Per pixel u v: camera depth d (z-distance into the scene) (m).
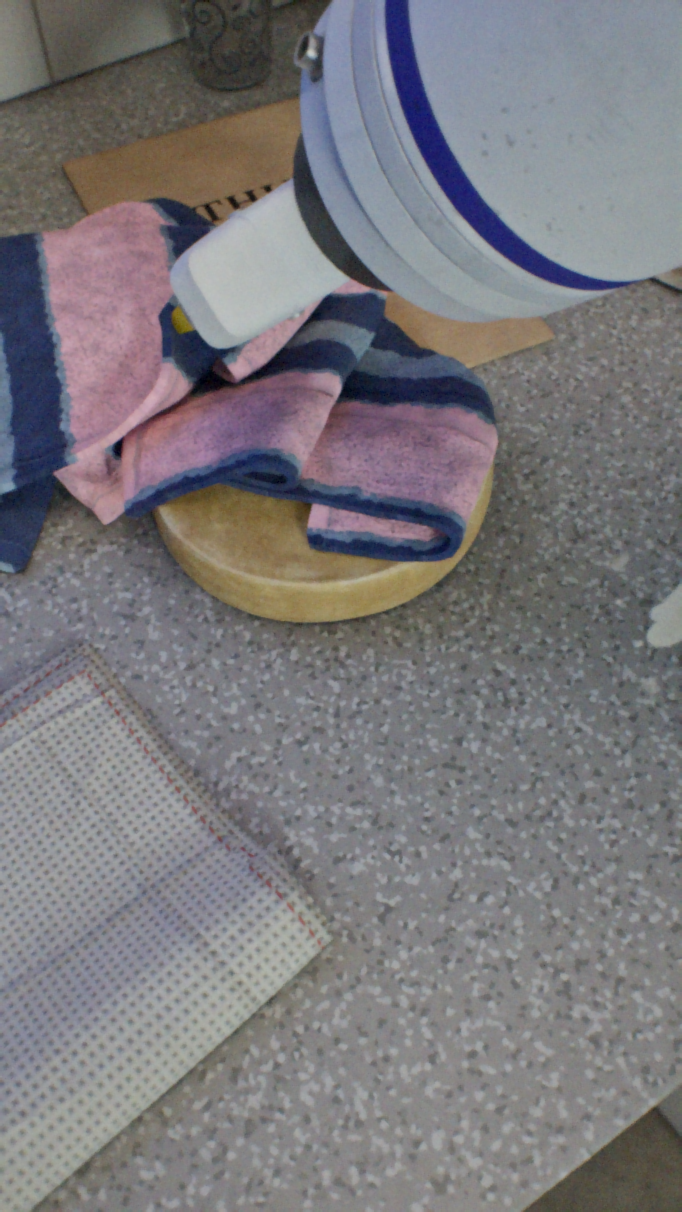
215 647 0.403
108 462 0.444
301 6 0.673
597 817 0.362
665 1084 0.314
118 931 0.334
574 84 0.185
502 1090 0.314
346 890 0.349
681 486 0.443
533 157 0.202
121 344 0.444
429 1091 0.314
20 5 0.582
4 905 0.342
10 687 0.392
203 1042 0.314
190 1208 0.298
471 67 0.200
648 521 0.433
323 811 0.365
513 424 0.464
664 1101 1.127
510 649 0.400
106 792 0.364
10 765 0.370
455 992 0.330
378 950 0.338
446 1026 0.324
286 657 0.400
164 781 0.366
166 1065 0.310
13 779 0.367
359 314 0.464
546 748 0.377
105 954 0.328
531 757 0.375
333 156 0.246
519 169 0.207
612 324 0.499
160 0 0.625
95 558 0.427
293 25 0.660
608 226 0.210
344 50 0.230
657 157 0.188
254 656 0.400
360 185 0.239
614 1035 0.322
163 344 0.413
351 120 0.232
